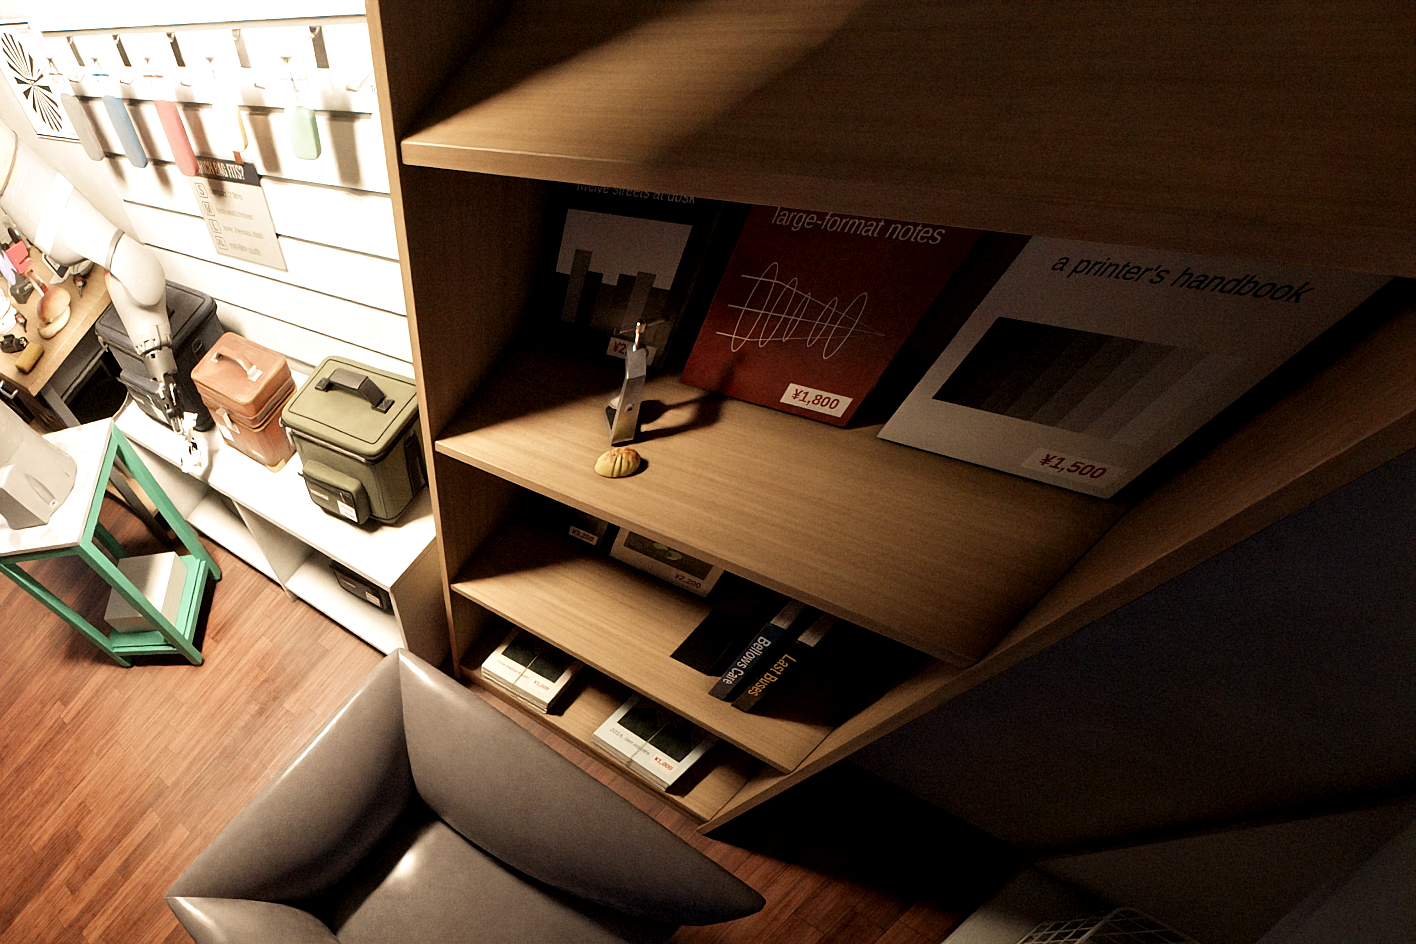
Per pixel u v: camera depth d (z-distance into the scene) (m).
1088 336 0.510
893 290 0.577
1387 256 0.279
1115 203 0.320
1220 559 0.609
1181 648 0.691
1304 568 0.573
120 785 2.119
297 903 1.156
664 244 0.686
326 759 1.035
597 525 1.111
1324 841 0.716
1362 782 0.671
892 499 0.643
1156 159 0.318
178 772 2.030
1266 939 0.637
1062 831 1.010
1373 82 0.290
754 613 1.015
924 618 0.603
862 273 0.584
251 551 2.032
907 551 0.625
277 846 1.052
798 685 0.961
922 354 0.638
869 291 0.589
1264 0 0.318
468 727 0.944
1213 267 0.447
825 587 0.646
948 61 0.378
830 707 0.935
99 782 2.164
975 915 1.091
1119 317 0.492
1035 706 0.870
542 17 0.540
